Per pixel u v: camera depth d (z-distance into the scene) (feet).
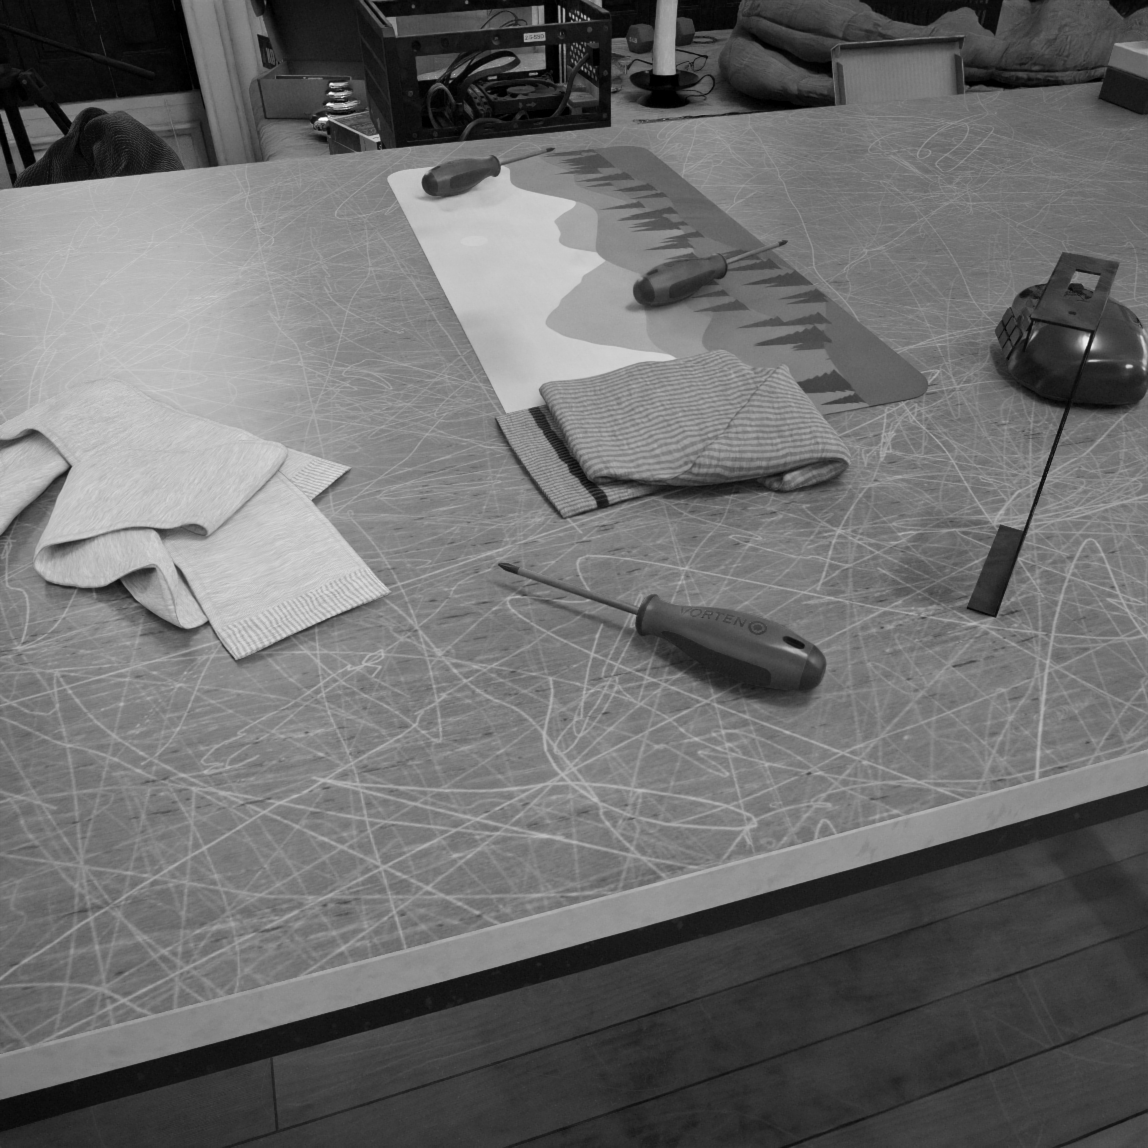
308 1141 3.258
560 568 1.477
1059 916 3.853
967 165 2.887
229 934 1.023
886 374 1.916
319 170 2.920
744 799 1.148
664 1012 3.583
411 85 3.621
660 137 3.126
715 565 1.478
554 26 3.645
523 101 3.863
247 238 2.512
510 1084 3.394
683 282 2.120
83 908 1.048
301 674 1.313
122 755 1.210
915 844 1.176
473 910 1.042
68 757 1.208
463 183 2.694
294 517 1.560
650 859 1.087
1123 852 4.072
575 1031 3.534
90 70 8.001
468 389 1.896
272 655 1.342
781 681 1.232
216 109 7.838
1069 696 1.265
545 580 1.393
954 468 1.669
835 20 5.708
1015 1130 3.253
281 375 1.949
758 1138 3.249
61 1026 0.949
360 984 1.026
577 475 1.638
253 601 1.416
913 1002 3.597
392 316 2.147
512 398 1.862
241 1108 3.340
